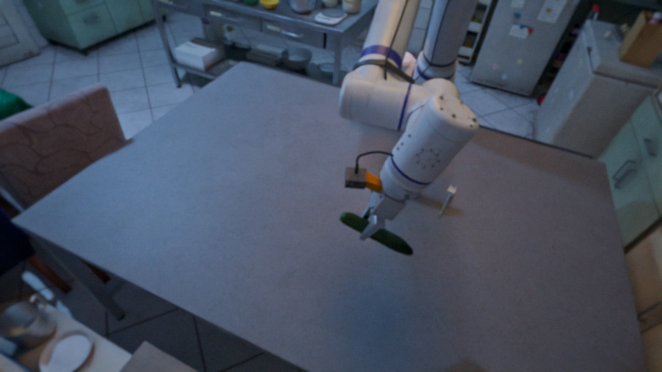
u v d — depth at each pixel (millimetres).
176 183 1250
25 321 974
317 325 921
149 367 743
